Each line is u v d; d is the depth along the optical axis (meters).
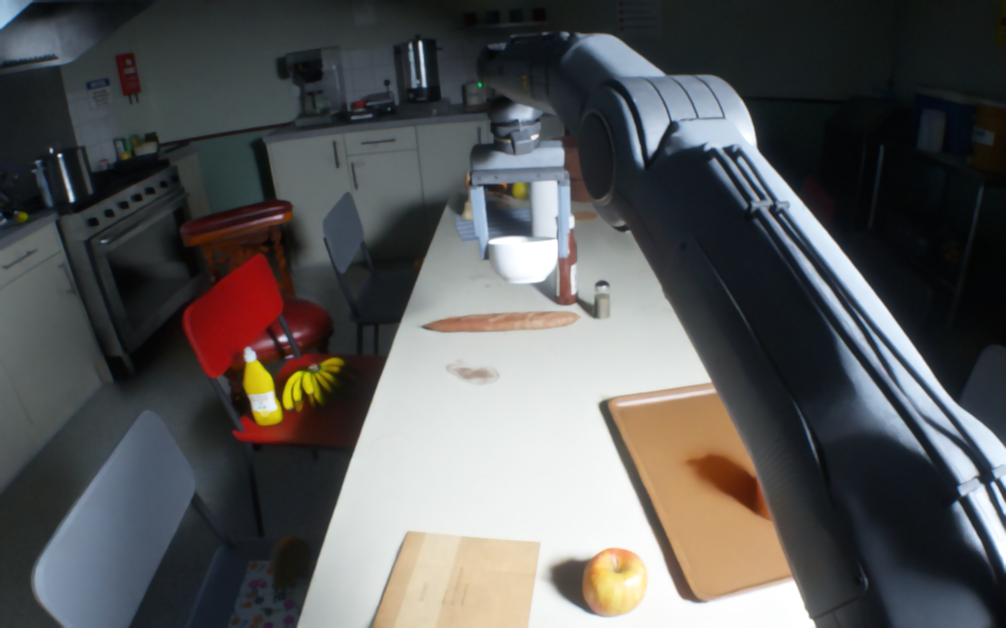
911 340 1.234
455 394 1.052
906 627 0.173
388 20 3.482
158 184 2.797
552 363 1.125
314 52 3.175
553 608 0.643
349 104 3.743
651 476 0.824
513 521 0.772
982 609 0.158
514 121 0.745
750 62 3.561
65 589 0.639
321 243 3.623
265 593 0.995
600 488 0.817
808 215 0.286
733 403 0.276
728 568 0.664
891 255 1.350
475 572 0.693
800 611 0.597
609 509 0.779
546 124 3.262
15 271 1.949
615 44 0.447
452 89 3.700
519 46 0.608
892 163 3.211
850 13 3.347
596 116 0.366
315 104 3.318
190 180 3.344
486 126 3.271
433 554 0.722
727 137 0.327
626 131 0.343
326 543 0.747
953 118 2.504
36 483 1.908
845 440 0.217
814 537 0.214
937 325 2.575
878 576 0.185
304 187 3.445
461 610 0.643
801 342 0.244
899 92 3.454
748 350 0.260
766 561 0.665
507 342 1.207
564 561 0.705
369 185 3.443
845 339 0.227
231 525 1.744
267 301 1.642
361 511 0.801
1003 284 2.450
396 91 3.704
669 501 0.777
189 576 1.549
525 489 0.826
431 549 0.730
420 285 1.496
